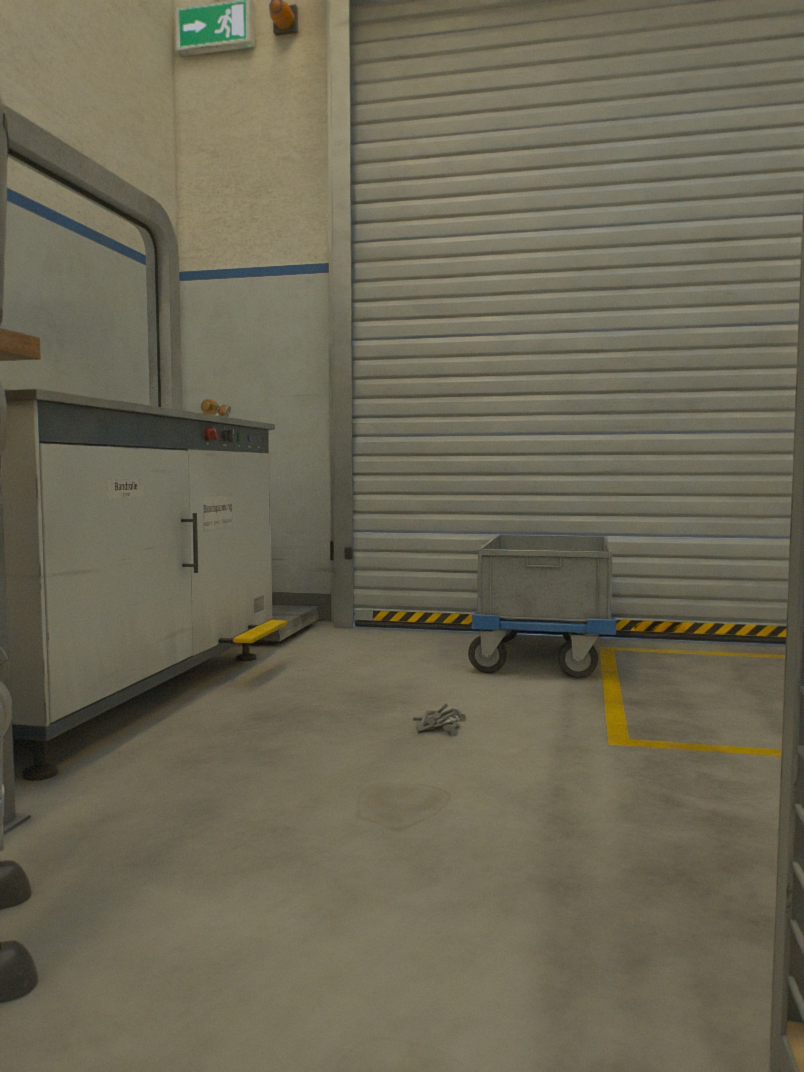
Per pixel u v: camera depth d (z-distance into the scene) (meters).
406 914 1.197
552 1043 0.927
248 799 1.616
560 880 1.295
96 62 2.913
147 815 1.541
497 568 2.526
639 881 1.292
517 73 3.125
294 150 3.375
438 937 1.138
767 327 2.977
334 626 3.376
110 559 1.865
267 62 3.369
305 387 3.448
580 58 3.074
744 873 1.317
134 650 1.973
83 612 1.768
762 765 1.797
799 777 0.742
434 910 1.207
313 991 1.020
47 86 2.652
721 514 3.048
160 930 1.156
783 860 0.731
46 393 1.613
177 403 2.705
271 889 1.269
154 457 2.049
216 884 1.284
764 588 3.024
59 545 1.682
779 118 2.929
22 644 1.650
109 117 2.998
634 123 3.037
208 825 1.498
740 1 2.940
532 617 2.515
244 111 3.408
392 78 3.232
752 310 2.990
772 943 1.122
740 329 2.996
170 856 1.378
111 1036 0.940
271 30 3.355
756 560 3.029
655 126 3.022
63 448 1.690
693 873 1.317
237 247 3.463
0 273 1.006
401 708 2.231
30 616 1.641
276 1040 0.933
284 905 1.222
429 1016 0.973
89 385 2.905
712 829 1.478
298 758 1.845
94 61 2.901
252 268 3.456
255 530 2.697
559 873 1.318
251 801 1.606
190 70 3.445
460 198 3.204
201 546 2.316
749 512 3.025
